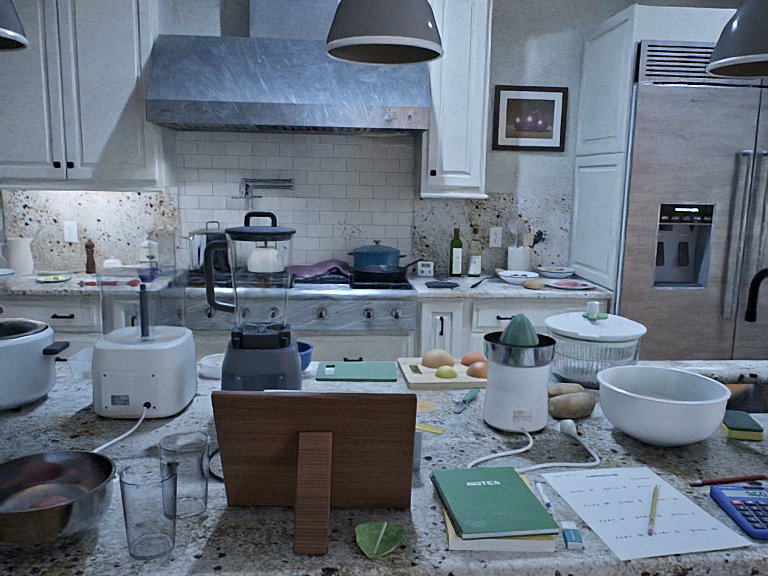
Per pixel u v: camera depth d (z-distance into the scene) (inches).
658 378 58.63
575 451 51.40
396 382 68.10
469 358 71.89
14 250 133.48
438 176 133.40
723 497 42.79
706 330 128.63
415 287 129.68
